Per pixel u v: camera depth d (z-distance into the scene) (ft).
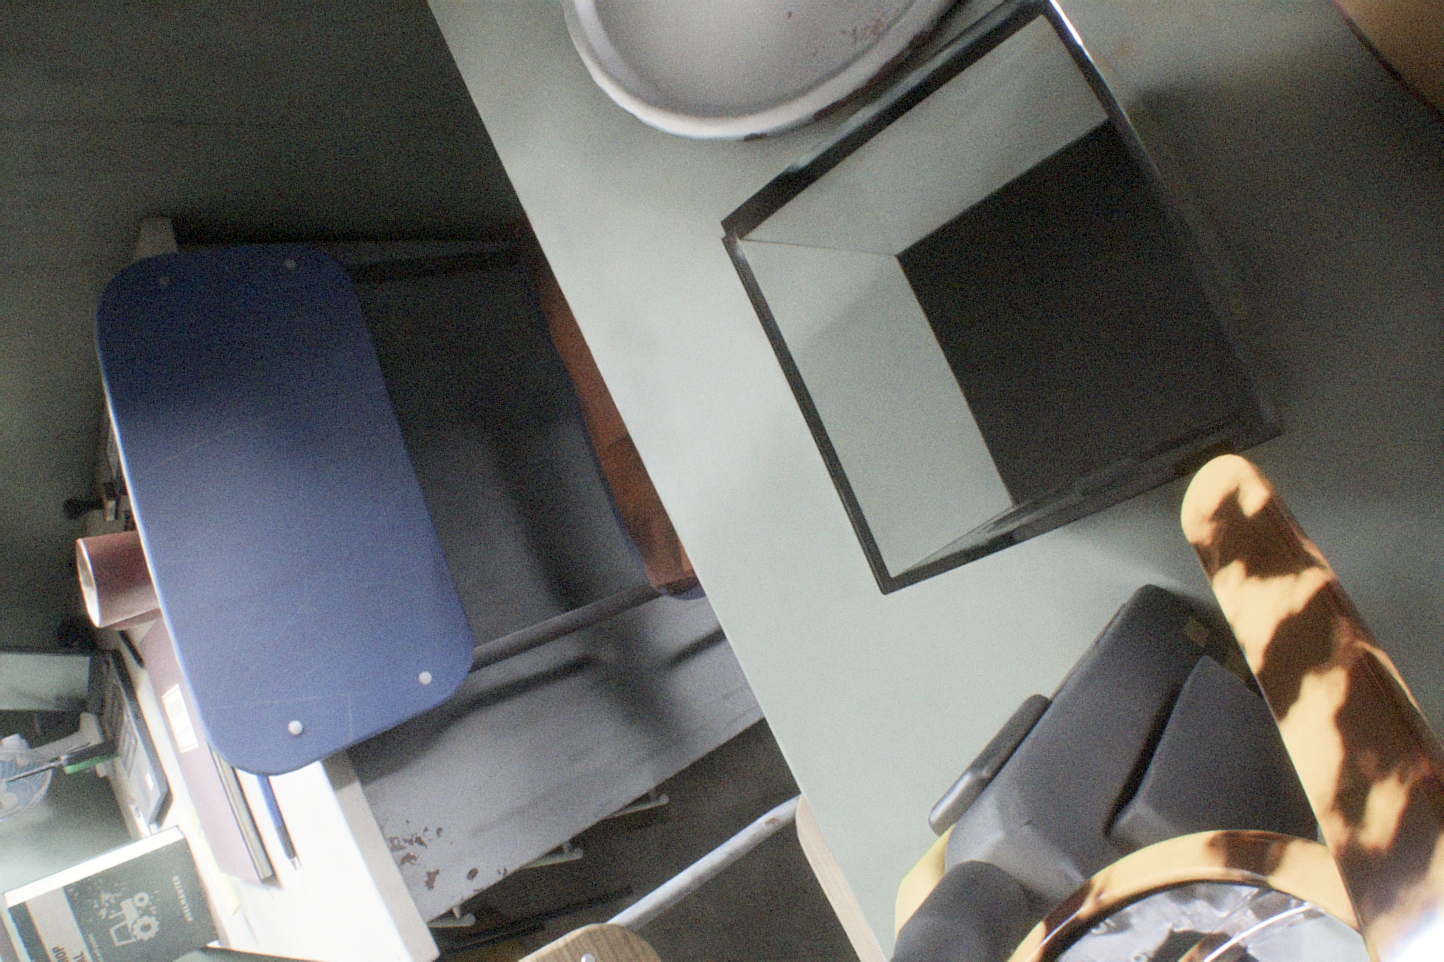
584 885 5.603
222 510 1.724
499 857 2.201
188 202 2.231
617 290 0.942
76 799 5.395
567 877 5.725
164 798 3.643
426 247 2.982
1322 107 0.467
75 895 3.137
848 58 0.680
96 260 2.213
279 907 2.601
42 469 3.056
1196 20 0.508
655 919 5.150
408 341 2.752
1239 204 0.523
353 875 1.951
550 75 0.945
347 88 2.164
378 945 1.969
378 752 2.110
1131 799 0.376
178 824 3.658
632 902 5.272
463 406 2.797
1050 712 0.432
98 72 1.634
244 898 2.985
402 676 1.858
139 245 2.231
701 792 4.601
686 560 2.139
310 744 1.689
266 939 2.916
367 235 2.885
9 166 1.705
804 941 4.313
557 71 0.936
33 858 4.988
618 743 2.634
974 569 0.726
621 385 0.967
